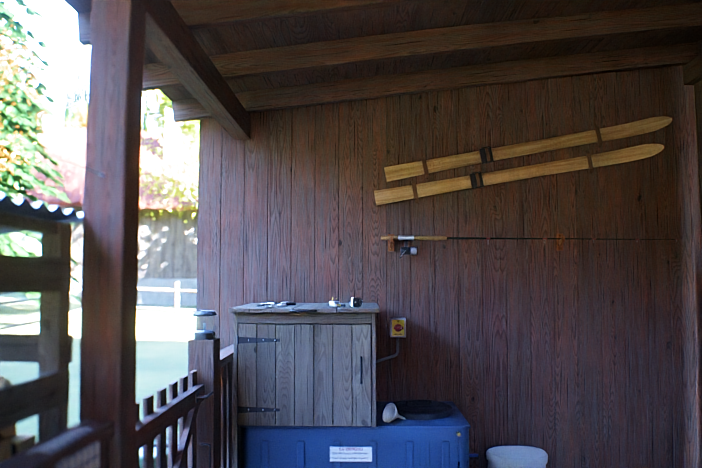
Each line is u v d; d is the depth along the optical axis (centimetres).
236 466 278.7
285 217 350.6
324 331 282.2
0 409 126.3
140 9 173.3
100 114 164.2
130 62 166.3
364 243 348.8
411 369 343.8
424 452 279.5
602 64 346.1
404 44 287.4
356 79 347.9
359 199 350.6
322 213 350.4
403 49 287.3
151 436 192.5
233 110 307.2
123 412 160.6
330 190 351.3
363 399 279.6
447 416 298.2
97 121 164.1
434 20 278.4
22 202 136.1
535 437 339.5
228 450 296.8
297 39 282.5
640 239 341.7
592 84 353.0
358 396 279.7
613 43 335.1
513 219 348.3
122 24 165.9
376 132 353.2
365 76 346.8
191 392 239.8
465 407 341.4
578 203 348.3
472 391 341.9
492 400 341.4
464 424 283.1
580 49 339.9
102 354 159.7
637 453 337.8
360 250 348.6
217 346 267.8
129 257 166.2
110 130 163.9
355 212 350.1
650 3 283.1
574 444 338.8
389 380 343.2
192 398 240.4
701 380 339.9
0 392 126.5
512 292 345.4
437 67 345.2
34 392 140.3
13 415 131.2
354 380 280.3
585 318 343.6
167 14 201.0
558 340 343.0
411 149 352.1
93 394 159.0
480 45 286.8
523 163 350.4
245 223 350.8
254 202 351.5
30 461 120.9
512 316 344.4
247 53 288.5
